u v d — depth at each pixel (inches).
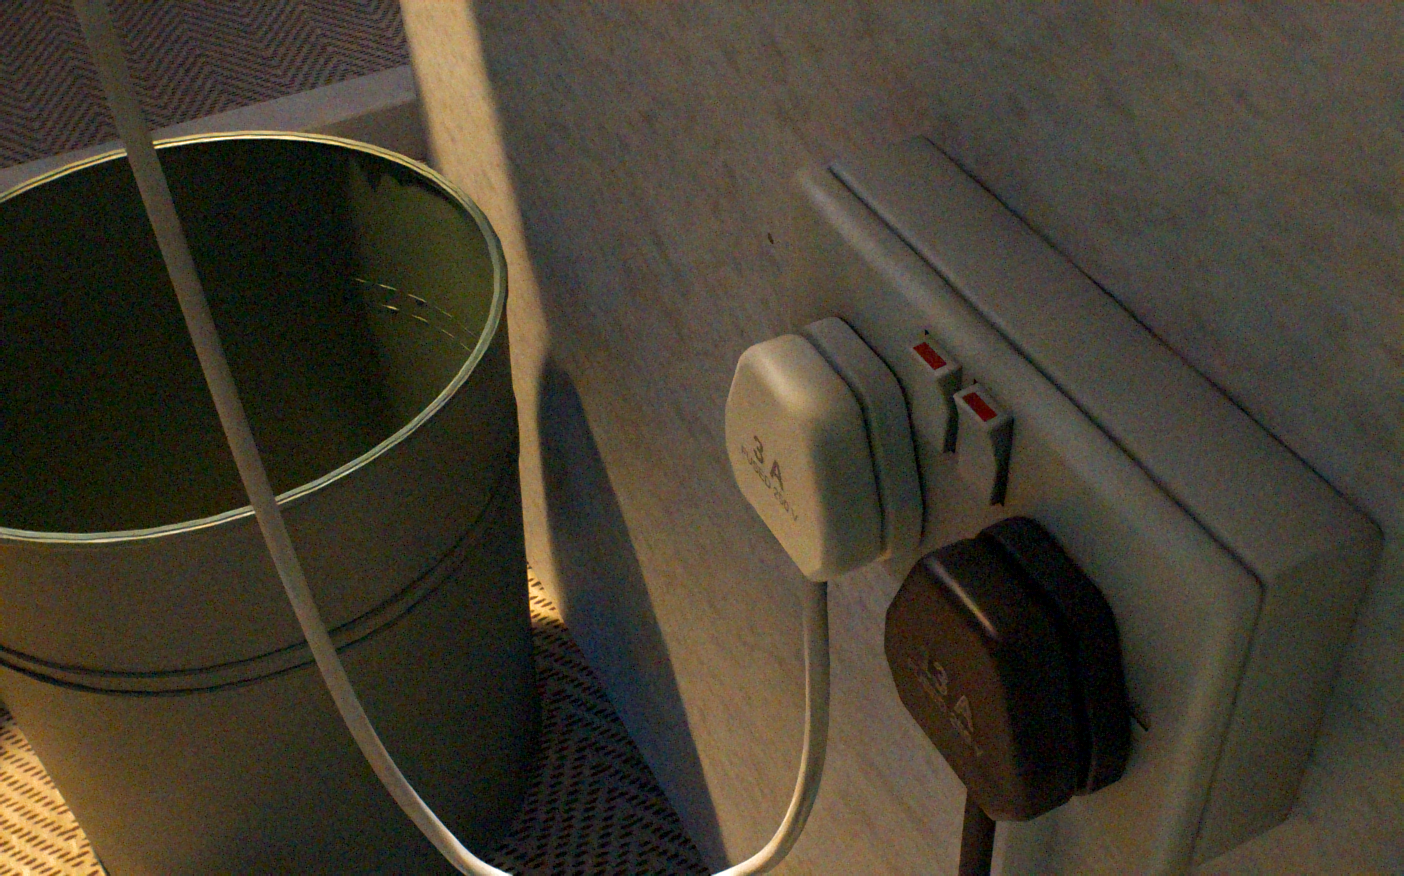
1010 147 13.37
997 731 11.64
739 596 23.95
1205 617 10.52
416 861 29.62
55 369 30.51
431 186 28.62
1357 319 10.37
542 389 30.80
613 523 29.26
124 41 56.95
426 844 29.53
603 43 21.43
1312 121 10.15
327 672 18.15
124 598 22.93
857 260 13.44
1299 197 10.48
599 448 28.42
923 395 12.95
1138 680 11.55
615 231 23.59
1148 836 12.17
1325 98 9.99
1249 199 10.92
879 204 13.74
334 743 26.30
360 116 36.52
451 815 29.62
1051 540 12.03
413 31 30.75
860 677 20.52
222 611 23.43
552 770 33.24
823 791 23.38
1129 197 12.13
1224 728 11.28
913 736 19.55
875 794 21.43
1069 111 12.46
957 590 11.67
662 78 19.93
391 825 28.51
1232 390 11.77
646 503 26.85
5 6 59.25
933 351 12.57
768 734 24.90
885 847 21.76
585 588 33.05
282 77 54.67
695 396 22.76
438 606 26.14
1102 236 12.60
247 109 36.77
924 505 13.82
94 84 54.79
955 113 13.98
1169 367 12.03
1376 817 11.88
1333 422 10.89
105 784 26.81
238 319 32.06
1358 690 11.59
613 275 24.38
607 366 26.28
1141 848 12.33
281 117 36.46
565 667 35.25
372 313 31.67
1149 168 11.79
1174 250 11.84
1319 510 10.89
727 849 29.53
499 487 26.81
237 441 15.93
